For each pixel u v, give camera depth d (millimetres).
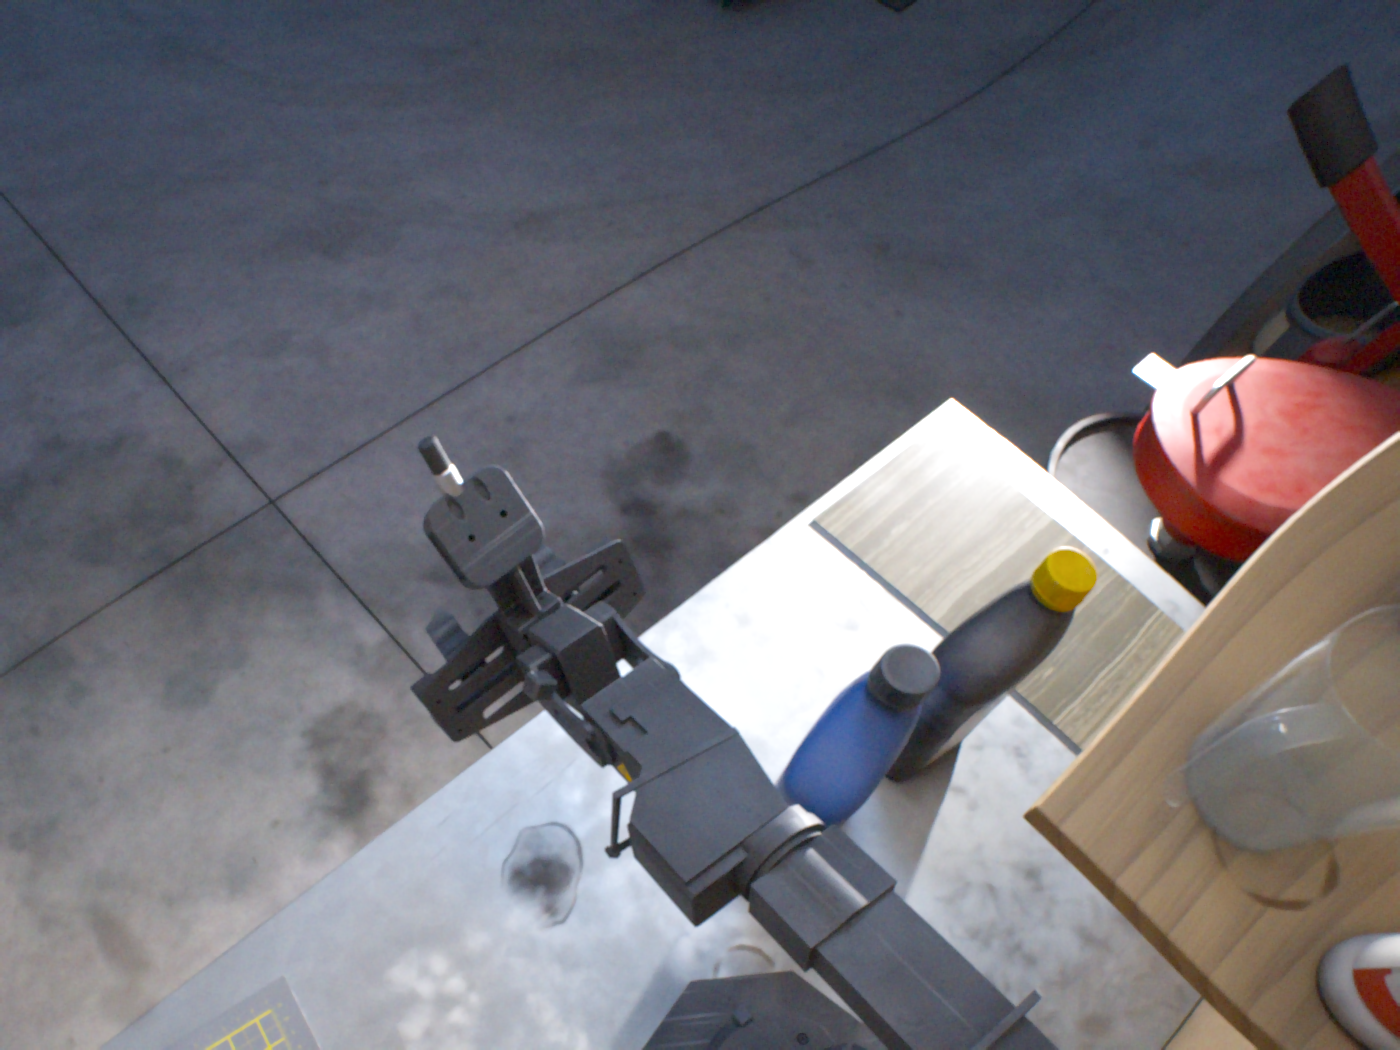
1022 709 798
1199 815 451
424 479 2063
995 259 2373
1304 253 1396
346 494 2048
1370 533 525
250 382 2201
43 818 1730
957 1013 304
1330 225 1370
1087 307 2295
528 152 2584
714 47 2857
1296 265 1406
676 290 2311
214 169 2602
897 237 2406
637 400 2152
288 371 2213
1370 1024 391
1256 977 415
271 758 1774
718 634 837
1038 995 296
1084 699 799
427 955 716
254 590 1942
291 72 2837
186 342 2269
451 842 755
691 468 2062
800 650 828
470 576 414
